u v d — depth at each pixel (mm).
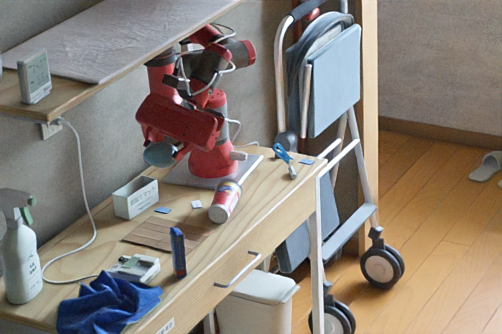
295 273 4073
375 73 3905
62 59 2592
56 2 2823
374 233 3895
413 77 4862
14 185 2812
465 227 4285
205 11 2815
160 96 2742
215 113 2702
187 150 2696
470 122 4819
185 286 2713
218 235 2908
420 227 4302
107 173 3129
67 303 2624
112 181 3155
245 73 3663
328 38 3528
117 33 2716
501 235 4222
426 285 3964
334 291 3961
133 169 3230
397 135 4980
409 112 4939
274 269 3761
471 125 4823
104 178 3122
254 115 3761
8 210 2616
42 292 2723
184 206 3047
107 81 2498
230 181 3013
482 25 4621
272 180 3147
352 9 3768
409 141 4924
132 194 2989
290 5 3835
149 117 2741
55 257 2857
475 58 4693
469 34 4663
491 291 3912
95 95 3022
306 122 3442
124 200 2983
